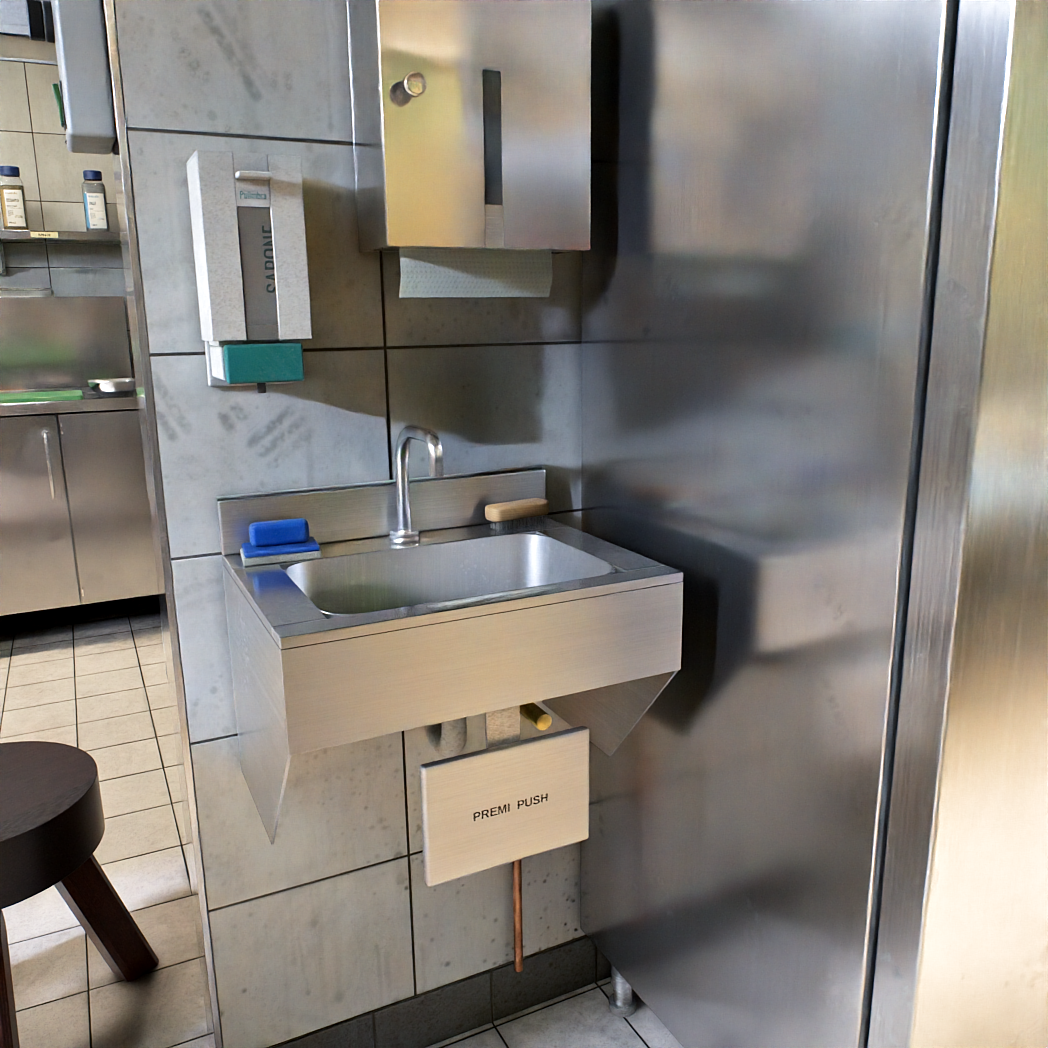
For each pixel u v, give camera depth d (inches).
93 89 39.10
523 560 48.68
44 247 139.36
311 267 44.34
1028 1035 38.99
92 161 139.93
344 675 34.52
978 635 31.84
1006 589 32.04
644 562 42.53
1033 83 27.70
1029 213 28.75
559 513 53.55
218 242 38.73
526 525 50.32
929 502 31.55
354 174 44.37
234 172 38.46
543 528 49.56
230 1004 50.22
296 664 33.57
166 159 40.58
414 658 35.71
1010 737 33.94
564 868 58.99
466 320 48.48
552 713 56.10
